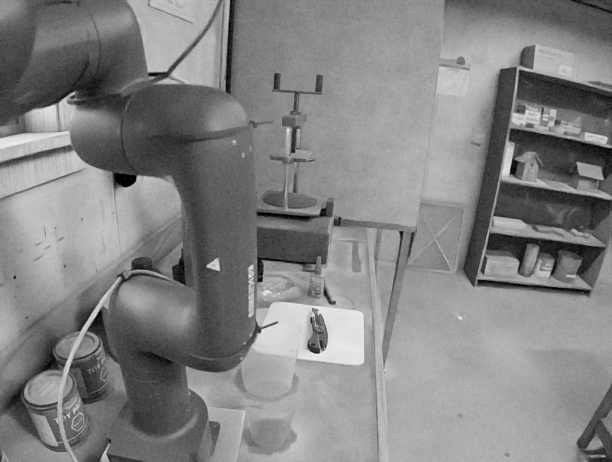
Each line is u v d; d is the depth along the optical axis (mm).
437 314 2636
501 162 2679
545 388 1895
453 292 2963
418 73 1467
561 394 1840
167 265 1080
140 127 262
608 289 3147
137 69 285
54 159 610
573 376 1981
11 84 167
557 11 2467
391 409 1768
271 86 1558
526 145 2911
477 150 2992
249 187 299
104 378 582
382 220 1717
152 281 387
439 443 1564
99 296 798
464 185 3114
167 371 402
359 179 1662
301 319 871
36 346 593
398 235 3349
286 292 991
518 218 3146
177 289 377
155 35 903
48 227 632
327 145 1625
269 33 1475
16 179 523
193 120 254
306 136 1621
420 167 1609
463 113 2900
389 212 1700
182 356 347
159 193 1085
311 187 1701
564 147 2863
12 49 147
